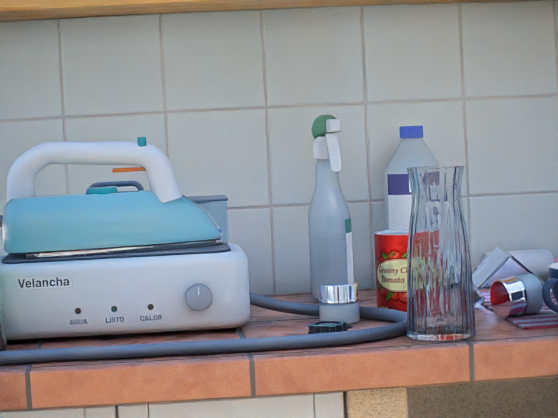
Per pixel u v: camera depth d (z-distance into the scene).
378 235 1.858
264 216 2.143
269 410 1.644
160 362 1.601
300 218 2.148
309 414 1.648
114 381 1.586
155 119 2.119
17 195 1.812
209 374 1.595
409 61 2.146
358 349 1.626
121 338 1.785
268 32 2.124
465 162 2.164
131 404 1.592
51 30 2.097
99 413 1.627
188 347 1.636
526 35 2.158
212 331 1.810
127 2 1.904
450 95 2.155
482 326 1.745
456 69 2.153
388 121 2.149
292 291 2.154
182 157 2.126
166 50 2.113
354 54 2.138
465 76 2.155
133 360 1.621
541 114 2.169
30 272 1.757
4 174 2.105
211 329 1.827
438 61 2.150
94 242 1.795
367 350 1.617
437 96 2.153
